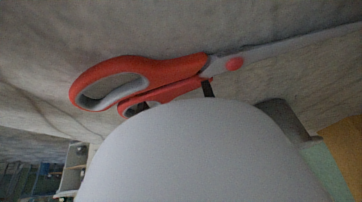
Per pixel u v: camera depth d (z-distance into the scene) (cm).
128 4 6.4
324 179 72.6
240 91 14.1
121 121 17.4
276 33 8.6
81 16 6.6
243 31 8.2
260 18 7.6
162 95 11.2
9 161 359.7
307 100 17.7
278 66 11.3
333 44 9.8
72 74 9.8
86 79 8.7
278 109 15.1
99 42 7.9
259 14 7.4
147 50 8.7
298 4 7.2
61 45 7.8
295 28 8.4
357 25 7.7
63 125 16.7
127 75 10.5
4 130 203.4
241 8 7.1
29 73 9.3
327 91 16.1
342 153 29.2
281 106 15.2
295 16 7.7
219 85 12.8
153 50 8.8
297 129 13.7
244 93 14.6
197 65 8.7
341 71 12.9
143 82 10.0
